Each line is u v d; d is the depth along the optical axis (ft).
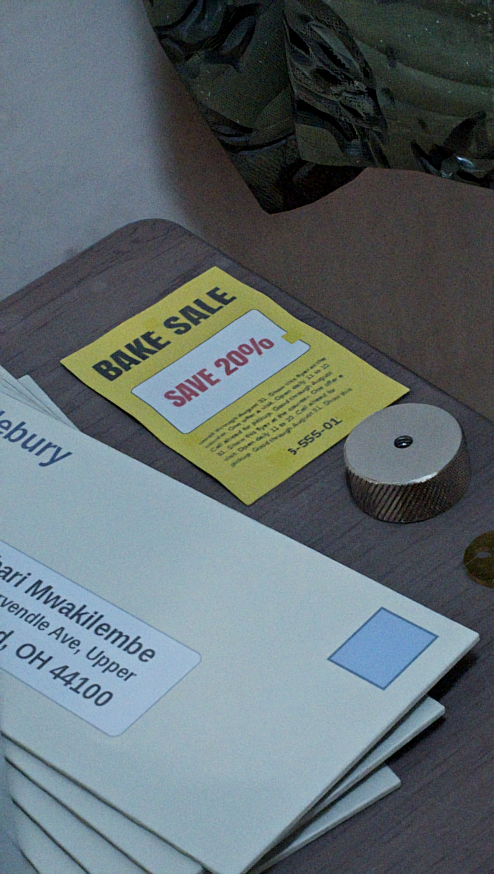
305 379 2.501
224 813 2.008
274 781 2.023
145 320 2.648
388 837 2.012
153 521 2.316
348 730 2.050
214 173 2.967
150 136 2.874
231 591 2.216
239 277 2.680
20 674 2.191
